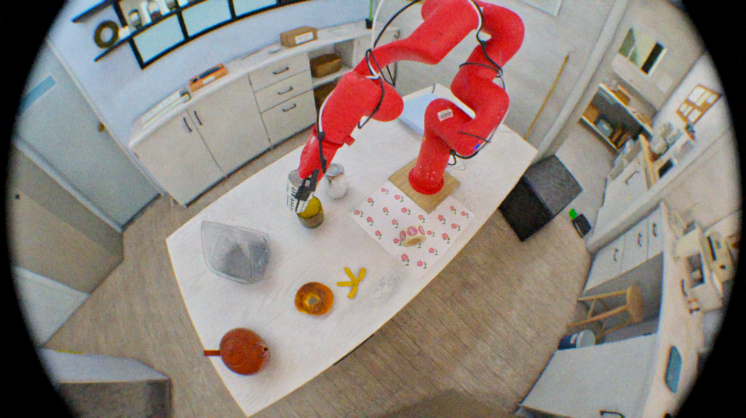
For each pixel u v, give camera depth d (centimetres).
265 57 139.6
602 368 55.6
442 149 61.7
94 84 62.1
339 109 39.8
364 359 115.6
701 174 42.0
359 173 81.9
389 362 114.9
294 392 100.8
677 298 39.0
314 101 194.5
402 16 177.1
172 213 159.5
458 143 51.3
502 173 85.4
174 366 93.6
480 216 74.2
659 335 34.1
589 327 115.3
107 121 85.5
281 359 48.7
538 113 137.1
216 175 167.6
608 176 198.4
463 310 132.1
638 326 77.2
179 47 101.3
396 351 118.7
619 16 48.6
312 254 65.4
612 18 52.9
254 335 44.8
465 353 116.8
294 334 52.8
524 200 145.1
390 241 68.6
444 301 135.6
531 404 80.0
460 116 50.8
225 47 130.0
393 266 64.5
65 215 66.3
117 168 116.4
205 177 159.9
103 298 103.1
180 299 121.9
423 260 65.6
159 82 106.5
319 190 77.4
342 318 56.1
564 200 130.0
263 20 134.4
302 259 64.4
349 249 66.8
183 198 153.0
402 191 77.7
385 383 107.6
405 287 61.3
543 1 81.4
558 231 164.1
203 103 120.6
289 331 53.1
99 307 97.1
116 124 93.7
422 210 74.6
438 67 190.4
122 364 64.6
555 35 92.8
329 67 185.8
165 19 78.0
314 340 52.4
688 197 54.0
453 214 74.2
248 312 54.6
